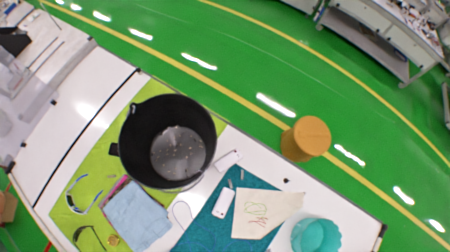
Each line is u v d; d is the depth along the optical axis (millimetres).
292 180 772
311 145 1417
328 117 1951
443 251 1355
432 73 2451
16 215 1410
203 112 640
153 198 709
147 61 2114
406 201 1632
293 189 759
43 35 953
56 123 817
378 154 1825
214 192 743
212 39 2255
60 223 655
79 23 2410
